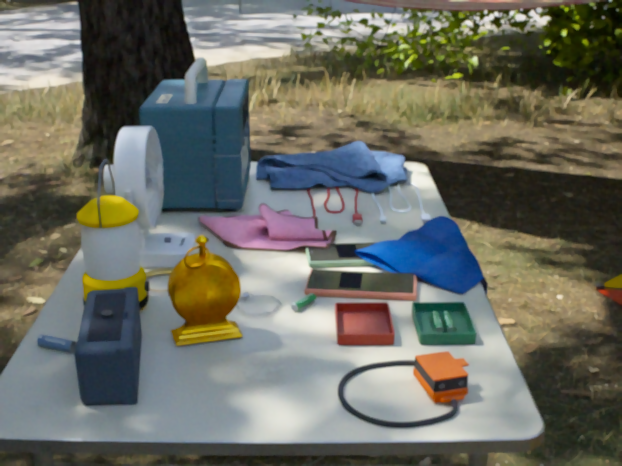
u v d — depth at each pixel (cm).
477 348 102.5
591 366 237.1
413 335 105.7
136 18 390.6
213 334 104.2
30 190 387.0
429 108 544.9
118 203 106.4
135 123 405.3
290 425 87.3
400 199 154.6
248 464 196.0
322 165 164.7
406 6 332.1
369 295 115.2
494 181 399.2
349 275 120.1
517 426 86.8
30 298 277.5
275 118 516.0
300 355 101.0
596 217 352.8
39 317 109.9
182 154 142.6
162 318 109.9
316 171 163.5
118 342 89.2
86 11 395.1
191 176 144.1
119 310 95.9
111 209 105.4
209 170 143.7
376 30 656.2
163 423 87.4
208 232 138.9
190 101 141.4
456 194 380.8
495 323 108.7
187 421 87.8
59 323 108.3
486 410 89.7
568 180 402.2
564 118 523.9
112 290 101.2
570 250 319.6
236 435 85.5
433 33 670.2
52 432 85.4
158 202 123.1
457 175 407.8
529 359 241.7
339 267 125.6
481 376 96.3
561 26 591.7
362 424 87.5
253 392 93.3
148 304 113.8
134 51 394.6
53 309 112.1
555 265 306.0
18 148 456.9
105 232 105.4
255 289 118.3
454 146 457.5
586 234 334.8
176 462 196.4
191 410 89.8
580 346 248.6
